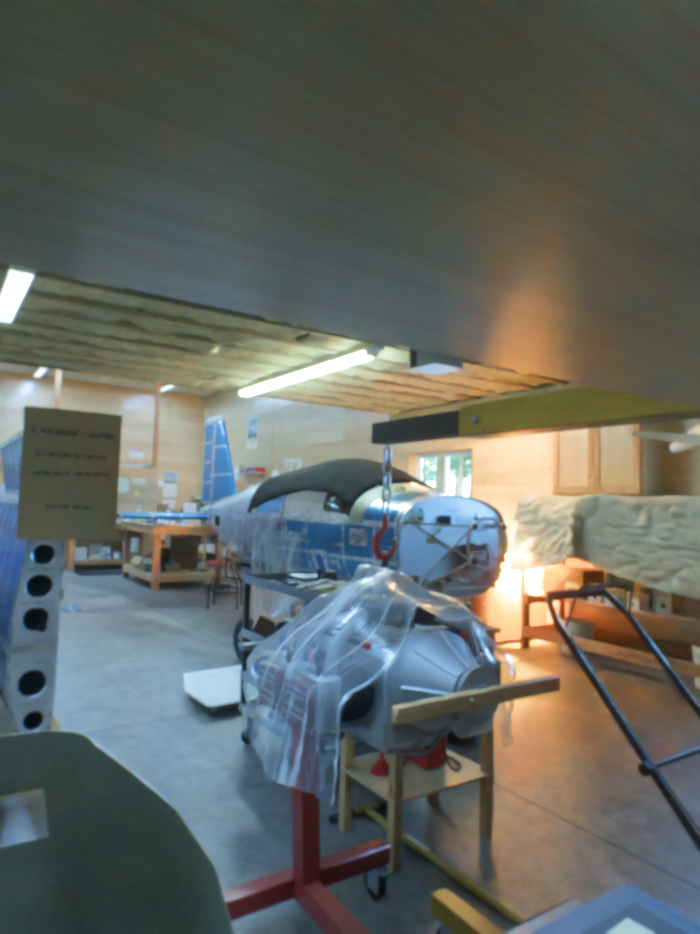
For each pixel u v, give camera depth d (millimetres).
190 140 128
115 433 2582
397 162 134
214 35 99
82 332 4878
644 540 4813
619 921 600
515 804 2732
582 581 5481
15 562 2522
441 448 7835
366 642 1429
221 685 4086
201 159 135
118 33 99
